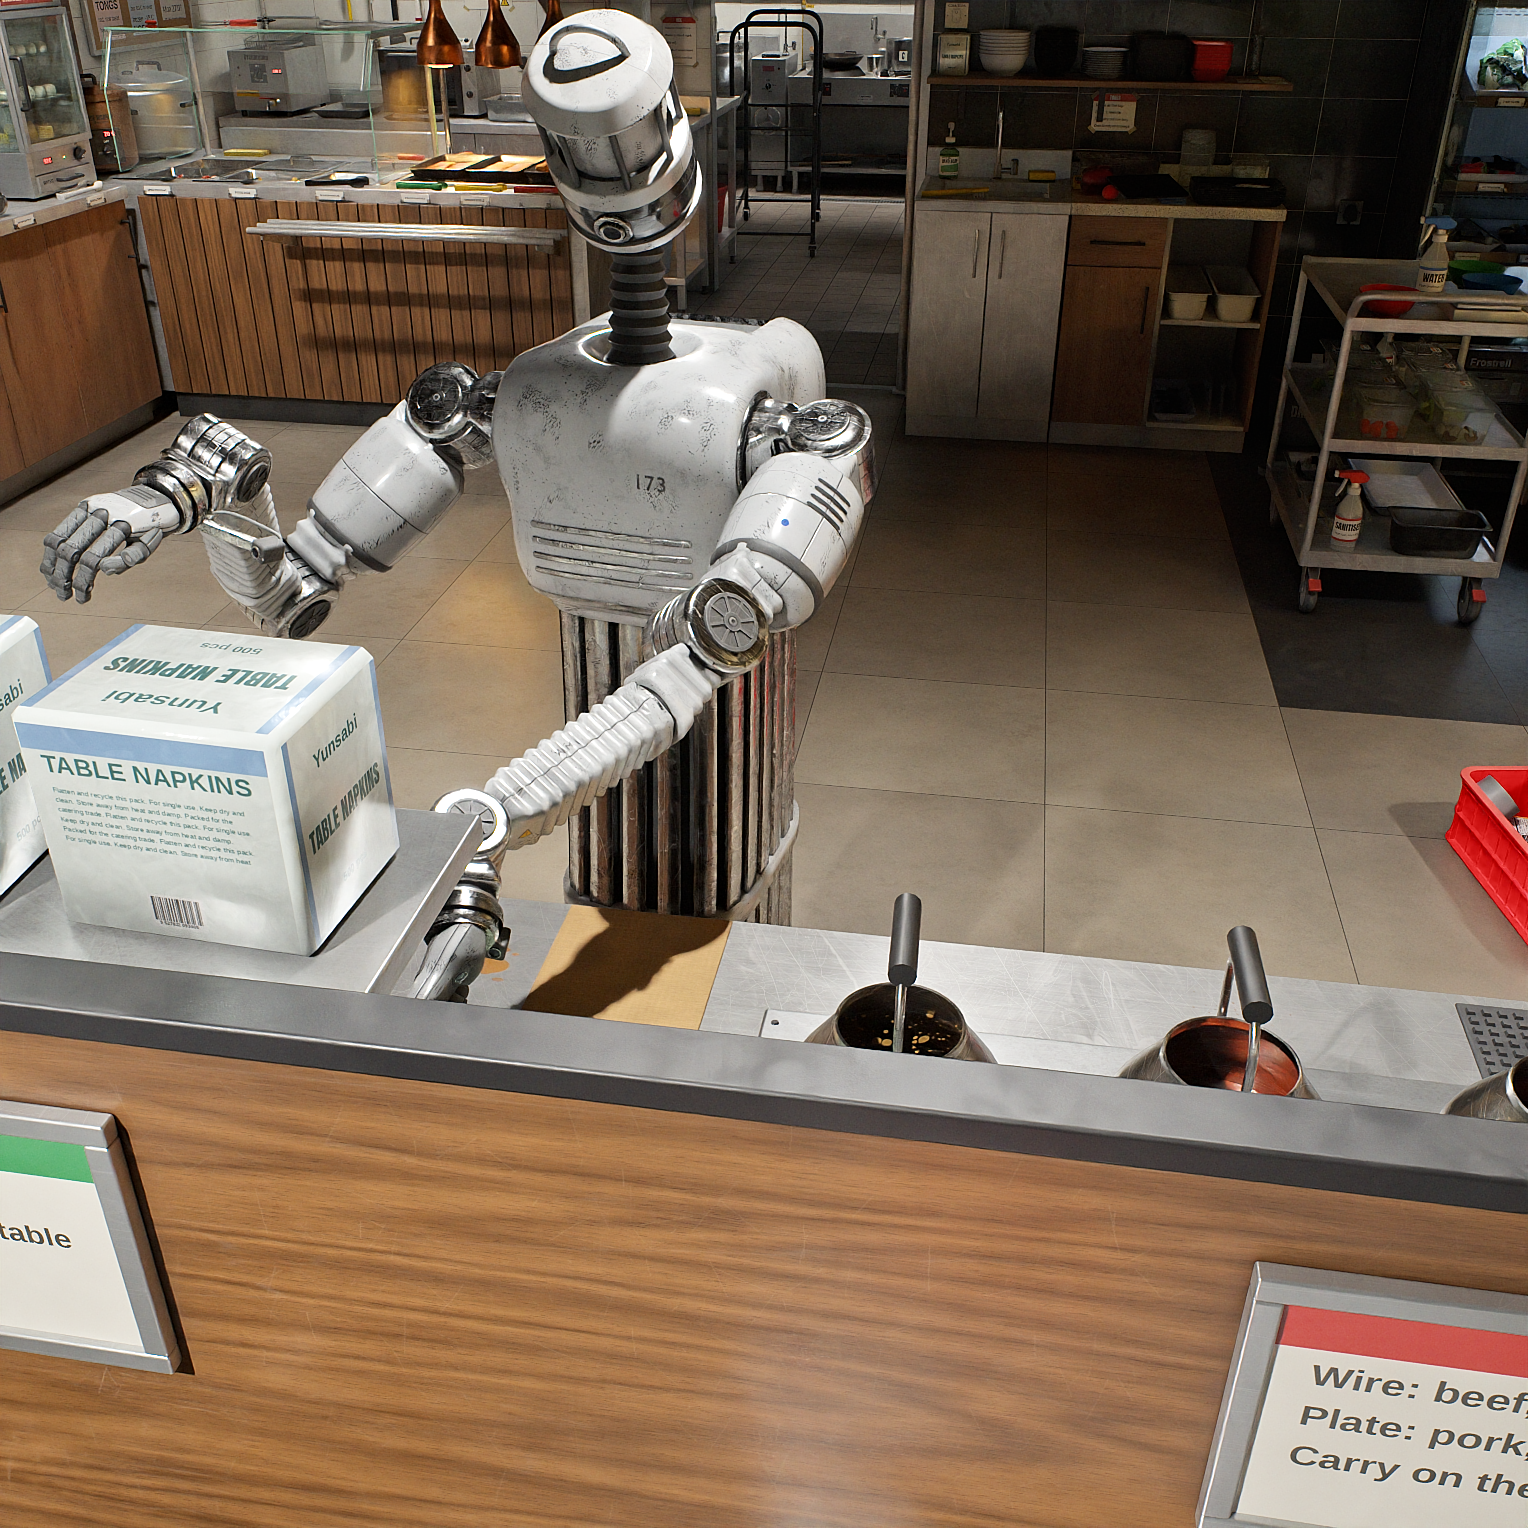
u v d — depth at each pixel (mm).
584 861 1861
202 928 793
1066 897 3120
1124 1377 741
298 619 1631
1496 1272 668
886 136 11298
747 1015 1383
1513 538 4931
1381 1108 674
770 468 1465
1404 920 3052
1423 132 5249
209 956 794
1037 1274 716
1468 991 2851
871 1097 679
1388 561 4251
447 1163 747
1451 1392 699
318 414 5976
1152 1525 793
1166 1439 758
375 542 1638
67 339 5353
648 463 1525
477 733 3736
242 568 1482
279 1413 874
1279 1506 758
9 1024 743
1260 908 3088
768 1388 790
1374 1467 733
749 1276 751
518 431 1564
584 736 1264
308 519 1640
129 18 6653
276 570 1541
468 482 5384
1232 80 5409
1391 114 5543
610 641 1709
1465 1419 707
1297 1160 650
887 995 1125
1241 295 5375
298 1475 902
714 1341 779
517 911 1526
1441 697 3925
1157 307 5462
